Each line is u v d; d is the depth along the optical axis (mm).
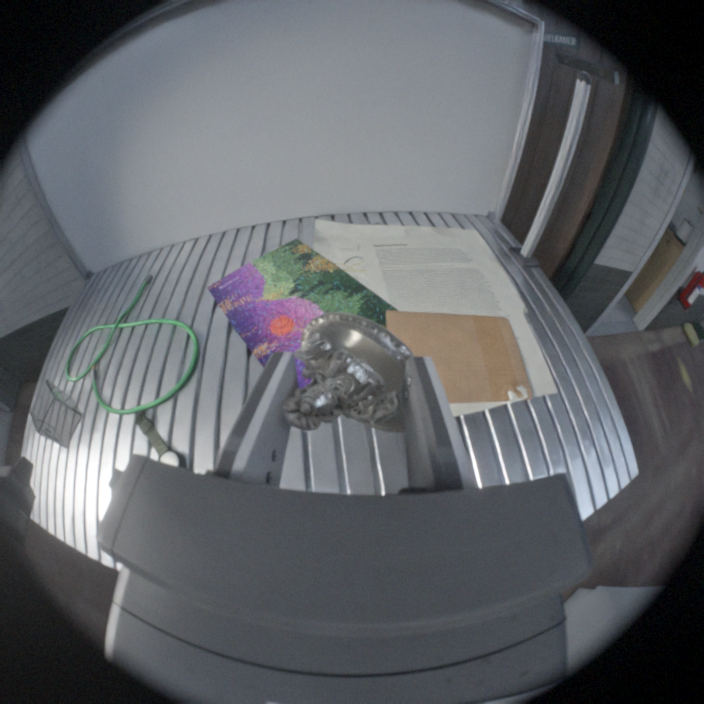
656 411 962
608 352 1258
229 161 424
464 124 397
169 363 358
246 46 219
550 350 365
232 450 57
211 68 238
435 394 78
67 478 227
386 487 268
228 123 352
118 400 318
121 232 472
